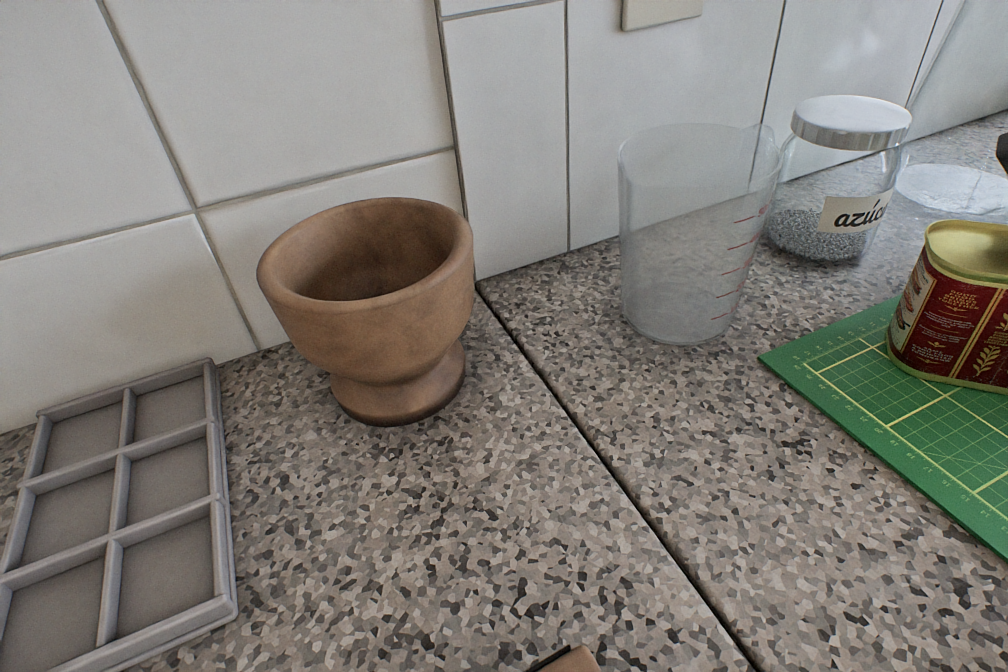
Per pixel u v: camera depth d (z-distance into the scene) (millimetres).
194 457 349
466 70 381
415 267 394
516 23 378
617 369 389
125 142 327
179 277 381
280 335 436
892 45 538
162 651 264
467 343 421
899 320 362
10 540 300
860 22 506
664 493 312
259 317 421
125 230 354
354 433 361
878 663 241
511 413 365
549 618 265
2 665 261
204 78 327
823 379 364
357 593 281
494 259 475
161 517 303
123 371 400
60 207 331
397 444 352
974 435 323
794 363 377
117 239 353
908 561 274
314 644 263
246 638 268
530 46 390
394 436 357
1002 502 290
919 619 253
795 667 242
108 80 309
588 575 279
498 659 253
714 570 277
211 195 362
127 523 315
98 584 289
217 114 339
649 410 358
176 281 382
